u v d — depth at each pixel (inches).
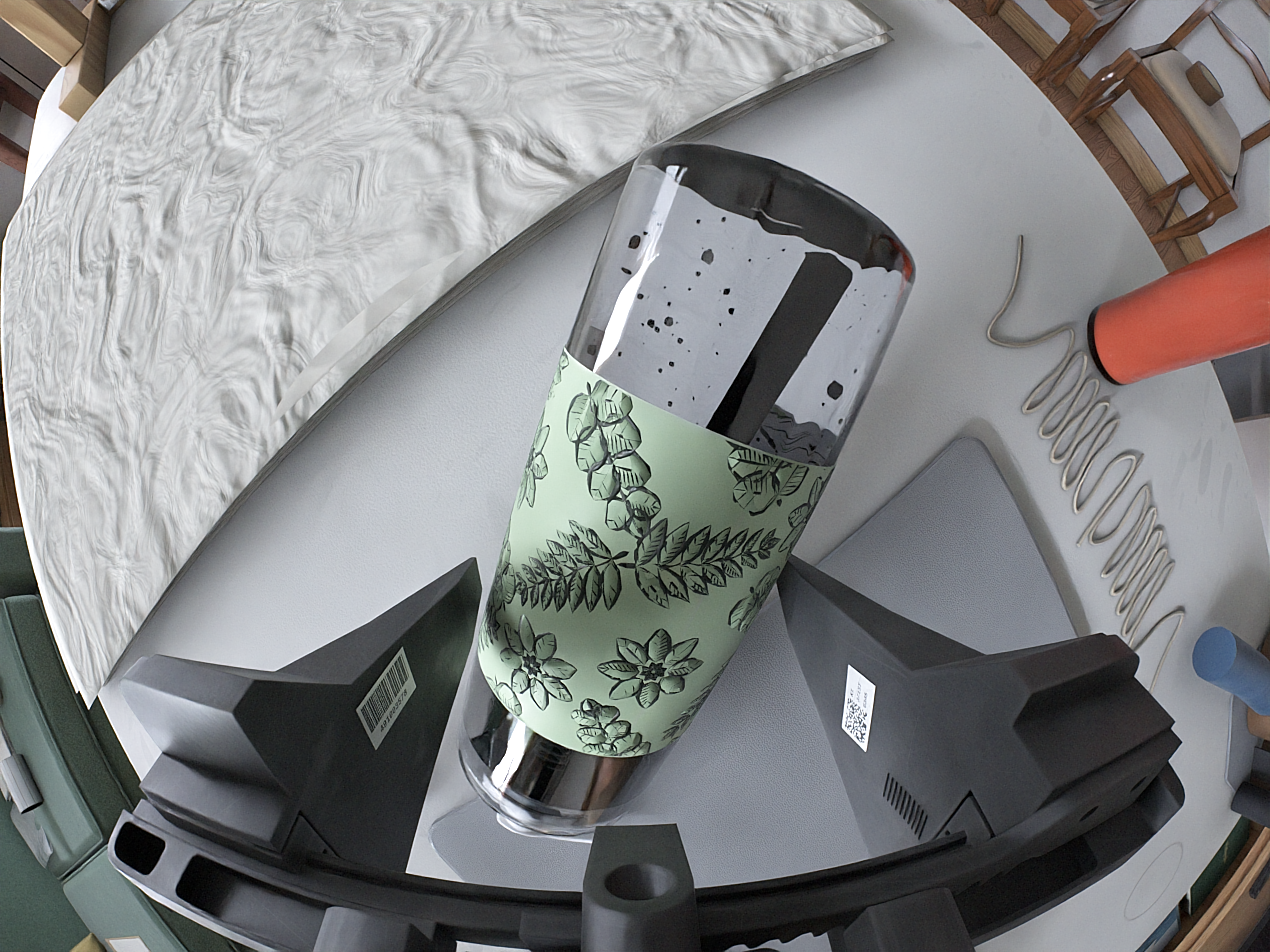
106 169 7.10
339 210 6.79
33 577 23.42
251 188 6.87
